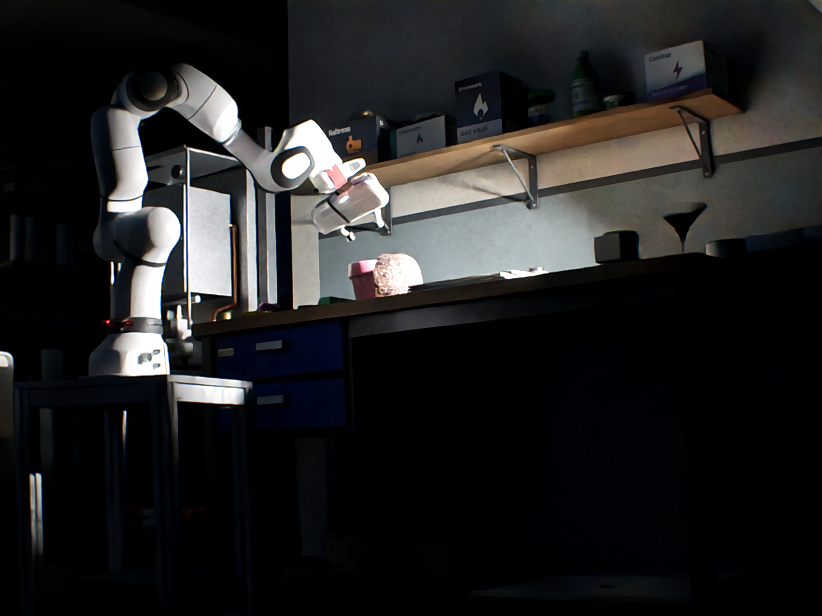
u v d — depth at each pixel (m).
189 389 2.371
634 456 2.979
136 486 5.731
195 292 3.553
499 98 3.142
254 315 3.010
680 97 2.742
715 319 2.868
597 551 3.023
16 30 5.810
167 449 2.267
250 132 7.521
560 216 3.179
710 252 2.558
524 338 3.222
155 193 3.632
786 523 2.137
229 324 3.067
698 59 2.763
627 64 3.080
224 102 2.633
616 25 3.109
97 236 2.583
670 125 2.960
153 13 5.056
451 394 3.141
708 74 2.757
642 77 3.048
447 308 2.652
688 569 2.854
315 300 3.729
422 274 3.465
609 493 3.016
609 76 3.113
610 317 3.057
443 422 3.098
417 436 3.429
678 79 2.797
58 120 6.305
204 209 3.610
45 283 6.130
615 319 3.048
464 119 3.206
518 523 3.185
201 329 3.136
